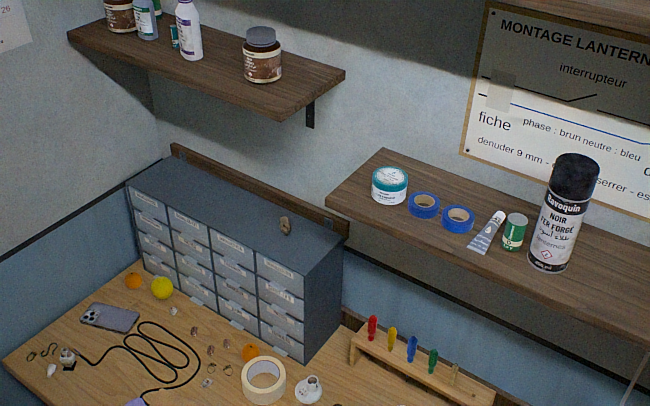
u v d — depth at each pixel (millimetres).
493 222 1064
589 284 974
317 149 1415
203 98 1568
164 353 1579
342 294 1630
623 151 989
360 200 1138
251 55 1148
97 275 1765
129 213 1786
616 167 1009
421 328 1510
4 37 1273
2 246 1462
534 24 972
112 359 1561
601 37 923
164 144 1776
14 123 1374
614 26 705
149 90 1682
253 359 1513
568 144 1038
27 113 1393
